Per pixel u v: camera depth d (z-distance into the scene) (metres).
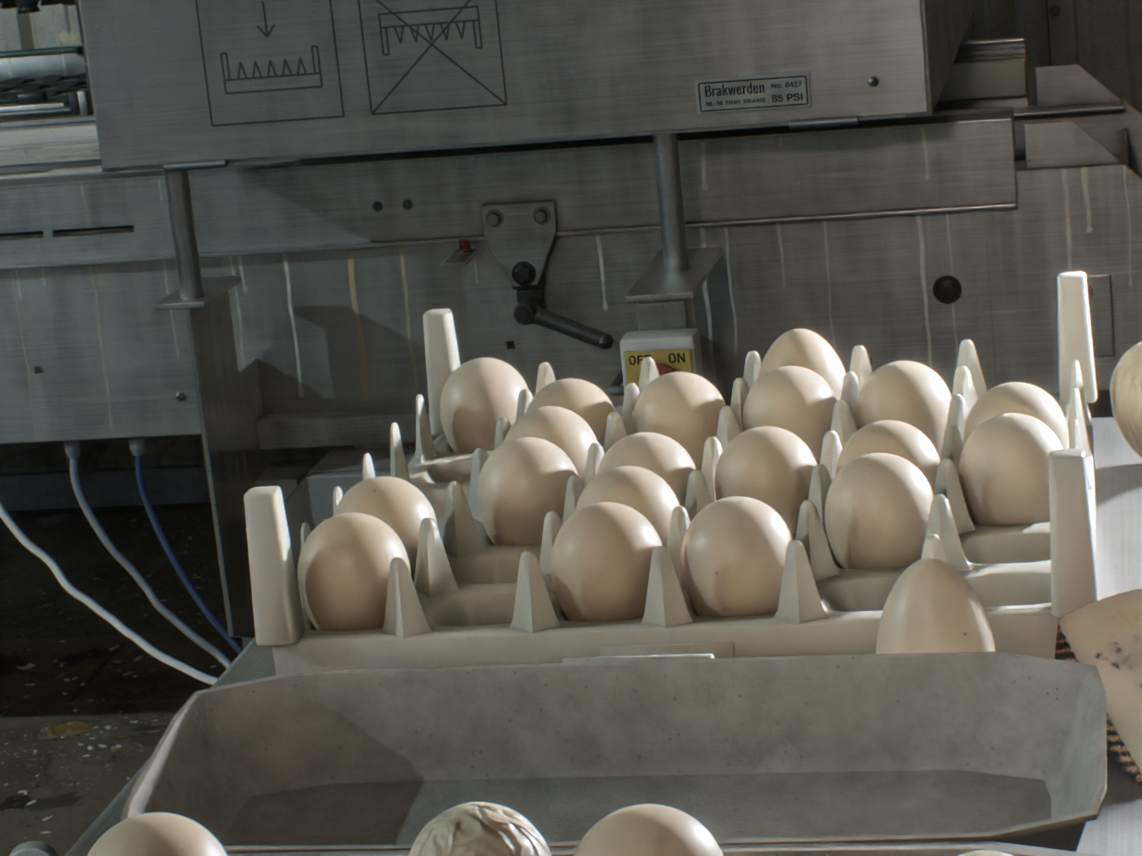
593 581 1.048
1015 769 0.876
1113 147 2.969
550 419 1.205
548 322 2.683
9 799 3.386
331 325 2.771
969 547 1.104
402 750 0.922
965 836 0.791
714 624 1.036
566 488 1.158
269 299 2.776
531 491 1.151
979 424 1.169
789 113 2.446
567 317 2.724
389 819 0.899
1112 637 0.958
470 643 1.053
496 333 2.742
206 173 2.741
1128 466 1.261
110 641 3.944
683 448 1.161
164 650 3.881
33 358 2.838
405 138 2.515
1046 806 0.858
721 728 0.900
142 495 2.874
